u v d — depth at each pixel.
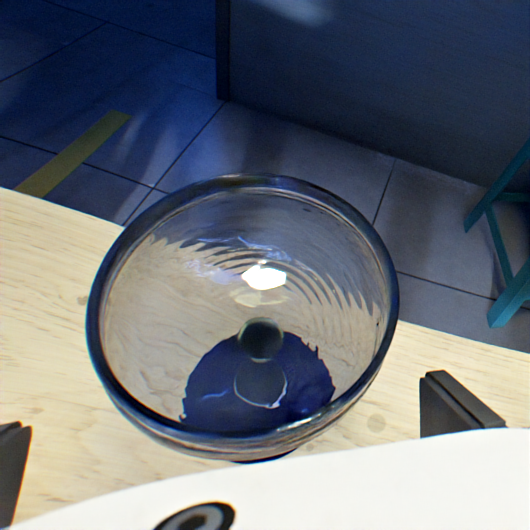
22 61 1.252
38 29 1.361
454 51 1.255
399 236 1.317
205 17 1.707
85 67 1.321
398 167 1.504
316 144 1.452
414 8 1.183
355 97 1.387
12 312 0.245
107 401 0.232
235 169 1.273
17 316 0.244
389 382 0.300
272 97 1.417
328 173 1.387
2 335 0.236
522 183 1.547
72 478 0.208
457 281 1.277
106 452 0.217
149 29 1.548
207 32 1.648
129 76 1.362
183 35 1.590
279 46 1.293
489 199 1.306
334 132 1.486
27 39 1.317
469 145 1.464
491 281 1.315
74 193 1.036
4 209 0.282
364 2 1.184
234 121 1.395
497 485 0.052
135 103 1.298
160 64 1.448
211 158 1.267
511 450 0.061
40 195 1.000
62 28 1.401
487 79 1.302
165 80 1.407
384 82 1.342
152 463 0.221
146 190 1.119
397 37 1.243
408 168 1.516
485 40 1.224
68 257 0.276
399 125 1.440
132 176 1.130
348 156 1.464
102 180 1.088
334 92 1.382
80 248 0.282
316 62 1.318
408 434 0.279
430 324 1.156
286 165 1.351
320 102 1.412
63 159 1.085
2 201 0.285
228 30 1.264
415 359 0.319
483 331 1.192
